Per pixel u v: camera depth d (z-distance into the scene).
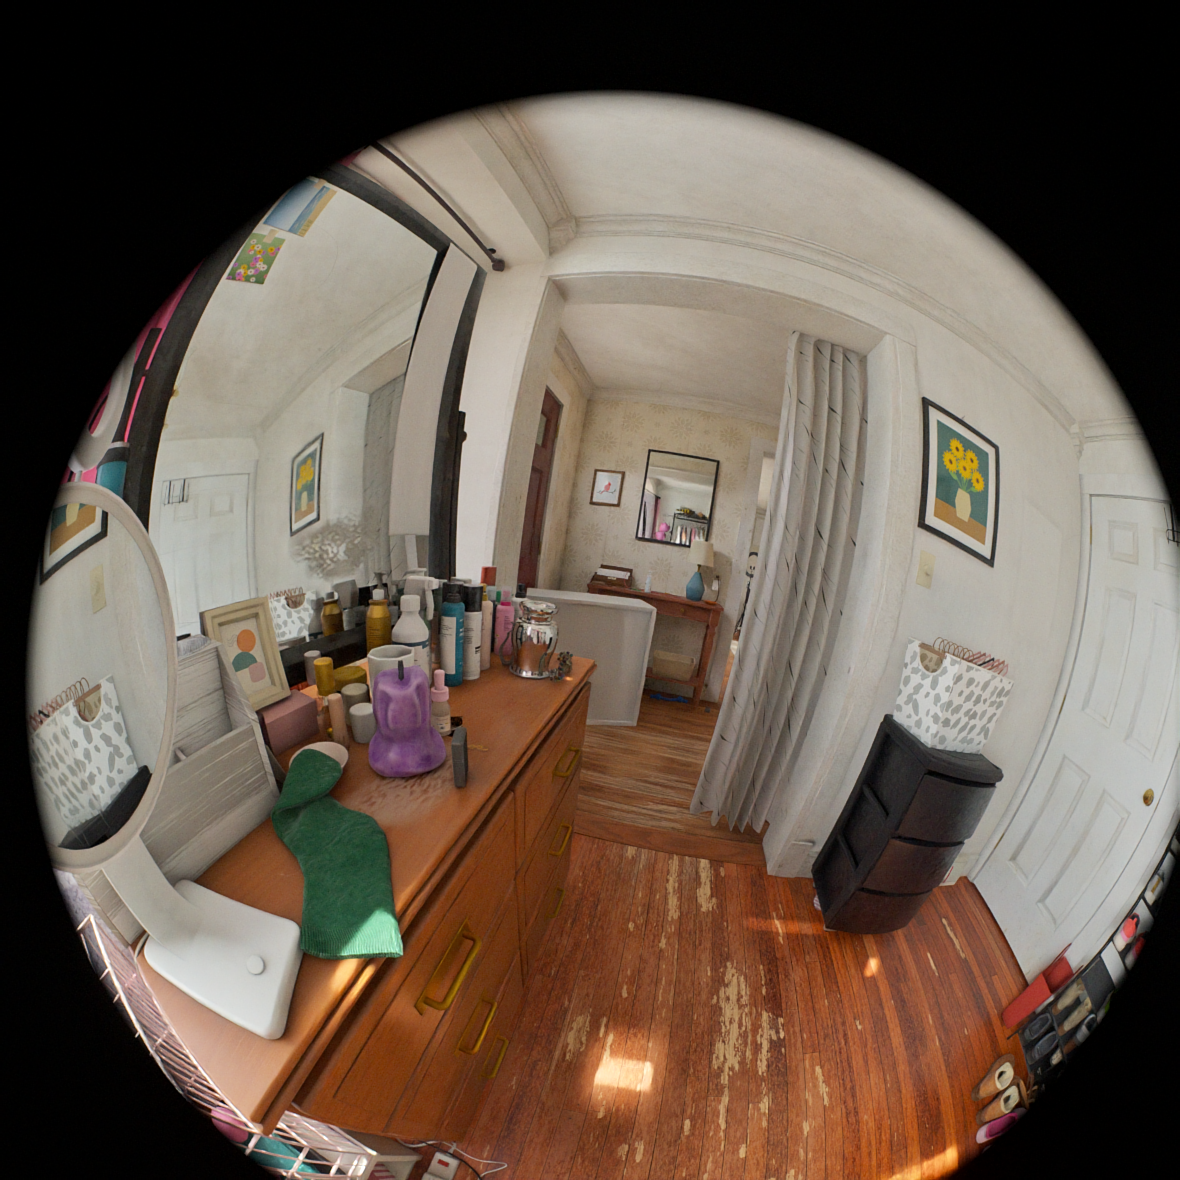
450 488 0.684
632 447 2.523
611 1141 0.374
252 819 0.223
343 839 0.253
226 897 0.138
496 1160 0.278
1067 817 0.595
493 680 0.681
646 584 2.587
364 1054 0.136
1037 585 0.719
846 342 0.743
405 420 0.506
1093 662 0.549
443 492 0.667
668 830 1.522
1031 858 0.745
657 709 2.748
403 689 0.347
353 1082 0.110
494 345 0.850
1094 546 0.456
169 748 0.106
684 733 2.435
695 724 2.593
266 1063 0.057
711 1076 0.552
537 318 0.795
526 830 0.536
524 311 0.790
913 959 0.800
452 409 0.603
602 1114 0.448
